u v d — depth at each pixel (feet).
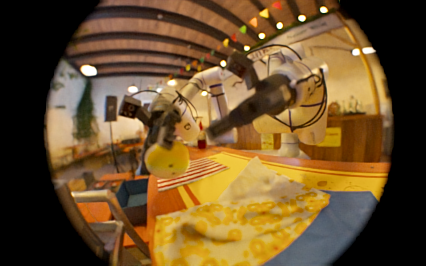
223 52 12.245
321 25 1.142
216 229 0.285
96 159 6.889
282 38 2.798
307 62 0.397
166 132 0.392
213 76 2.261
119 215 0.256
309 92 0.410
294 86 0.381
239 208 0.449
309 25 1.545
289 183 0.568
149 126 0.639
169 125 0.448
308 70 0.376
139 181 1.602
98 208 0.818
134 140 4.377
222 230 0.290
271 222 0.288
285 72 0.420
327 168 0.555
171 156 0.420
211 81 2.349
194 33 7.976
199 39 9.116
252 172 0.891
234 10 5.106
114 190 1.784
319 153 2.469
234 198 0.545
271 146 4.318
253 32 7.550
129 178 2.936
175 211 0.438
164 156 0.399
